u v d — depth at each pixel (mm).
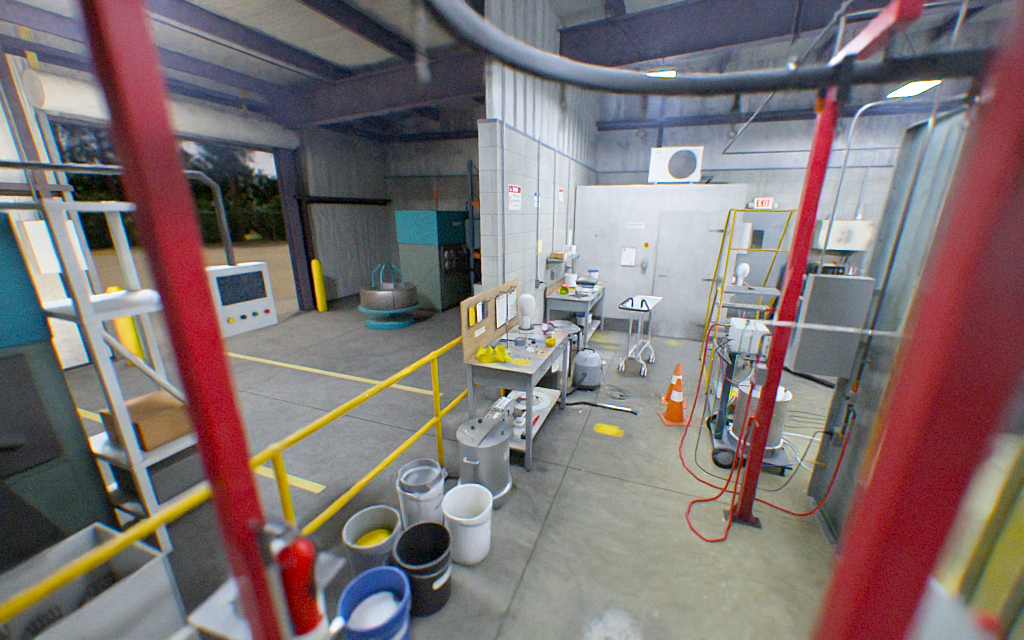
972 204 416
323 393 4490
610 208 6404
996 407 431
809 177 2033
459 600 2130
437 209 8821
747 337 3043
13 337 1897
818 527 2652
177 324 852
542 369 3143
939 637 547
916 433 465
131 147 746
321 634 1575
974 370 429
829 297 2406
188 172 2312
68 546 1867
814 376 4952
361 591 1888
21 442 1898
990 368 424
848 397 2424
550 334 3650
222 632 1335
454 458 3344
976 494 2982
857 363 2513
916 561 503
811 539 2554
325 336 6483
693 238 6052
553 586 2215
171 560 2352
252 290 2651
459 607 2093
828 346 2480
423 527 2201
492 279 3958
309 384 4715
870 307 2435
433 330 6867
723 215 5827
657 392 4606
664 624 2018
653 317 6594
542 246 5177
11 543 1666
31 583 1765
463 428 2837
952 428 451
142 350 5764
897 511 495
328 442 3553
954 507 472
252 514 1048
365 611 1832
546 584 2227
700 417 4056
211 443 938
